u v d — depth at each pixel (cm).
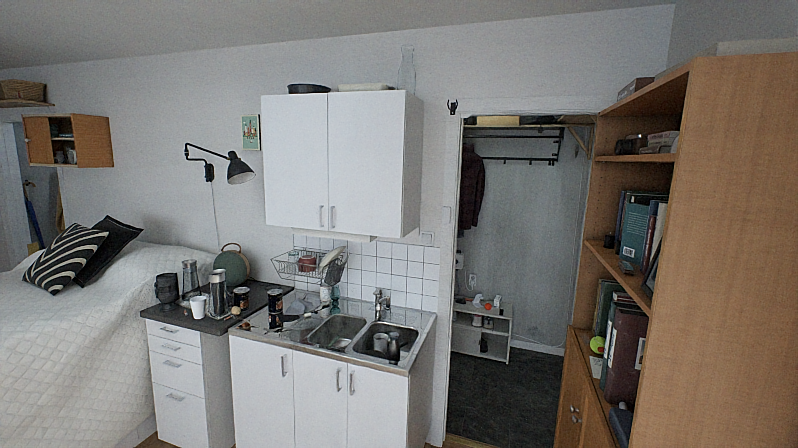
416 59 184.7
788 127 62.3
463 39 175.5
